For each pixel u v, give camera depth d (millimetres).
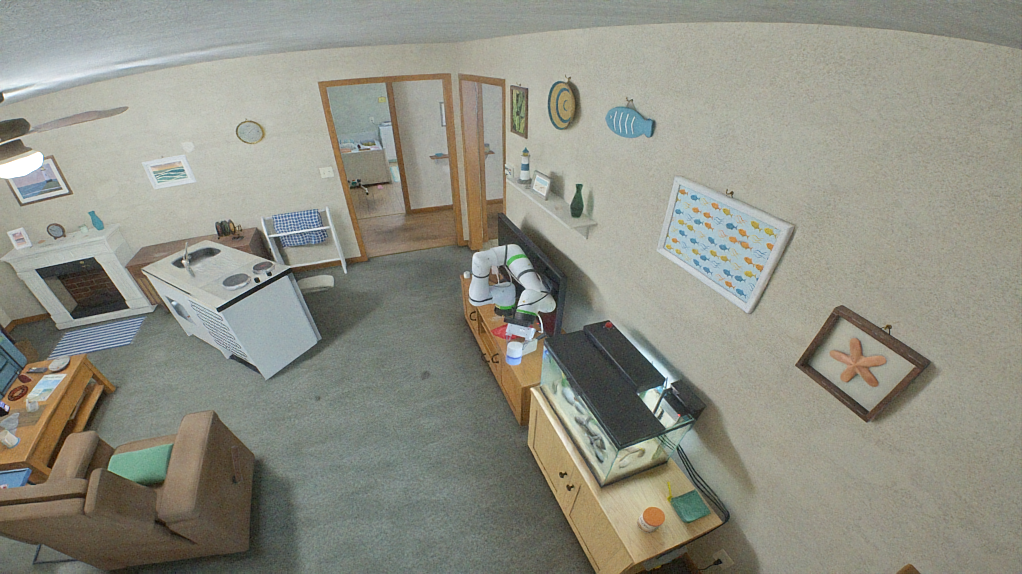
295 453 2256
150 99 2677
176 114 2831
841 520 906
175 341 3124
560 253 2326
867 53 633
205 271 2646
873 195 722
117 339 3109
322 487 2070
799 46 762
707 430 1425
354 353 3057
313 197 3728
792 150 873
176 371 2812
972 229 555
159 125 2827
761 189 991
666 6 745
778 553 1142
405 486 2102
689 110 1145
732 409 1279
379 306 3610
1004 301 522
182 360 2924
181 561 1607
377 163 6507
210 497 1523
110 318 3360
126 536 1179
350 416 2523
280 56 2864
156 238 3387
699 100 1096
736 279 1144
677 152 1248
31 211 2741
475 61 2881
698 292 1325
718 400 1338
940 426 656
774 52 825
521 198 2703
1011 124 446
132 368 2809
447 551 1789
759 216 1000
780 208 952
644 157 1411
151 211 3222
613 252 1782
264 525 1844
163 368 2832
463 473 2183
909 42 551
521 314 1889
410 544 1814
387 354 3053
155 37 765
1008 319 519
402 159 5020
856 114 703
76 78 1498
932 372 667
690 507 1360
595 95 1584
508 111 2525
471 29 1632
